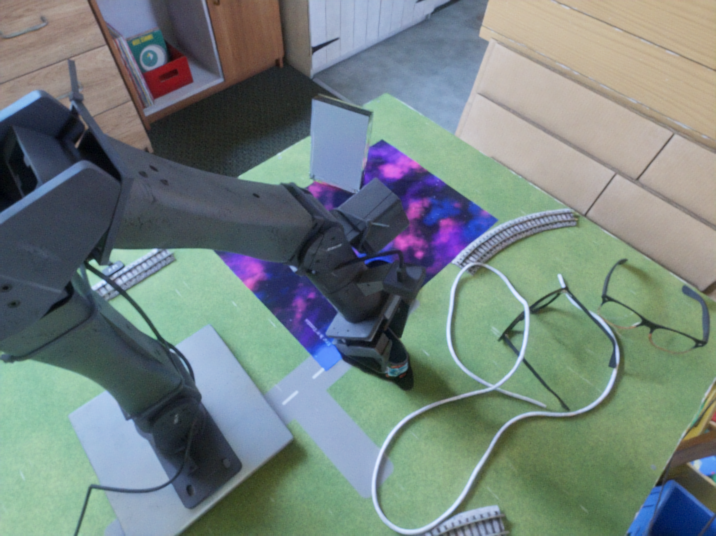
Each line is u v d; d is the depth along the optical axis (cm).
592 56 95.8
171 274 69.3
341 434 56.4
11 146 23.1
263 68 224.9
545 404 59.4
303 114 206.7
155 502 50.0
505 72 106.1
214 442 53.0
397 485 53.2
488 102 111.4
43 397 57.8
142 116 190.5
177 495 50.5
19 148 23.2
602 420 58.4
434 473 54.1
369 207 46.5
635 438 57.2
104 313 30.9
